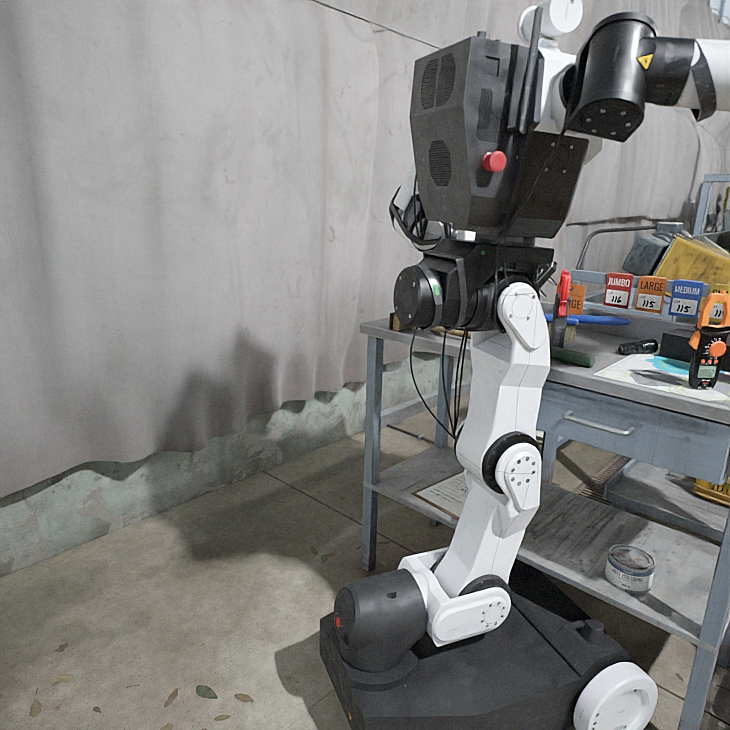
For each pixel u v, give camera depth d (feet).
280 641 5.117
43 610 5.416
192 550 6.363
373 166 8.165
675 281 4.674
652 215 17.544
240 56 6.179
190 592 5.704
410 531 6.829
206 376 6.679
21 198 5.007
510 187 3.260
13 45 4.679
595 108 2.723
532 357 3.755
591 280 5.146
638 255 6.627
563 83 3.004
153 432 6.496
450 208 3.427
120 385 5.994
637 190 15.535
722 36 18.528
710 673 3.852
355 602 3.978
